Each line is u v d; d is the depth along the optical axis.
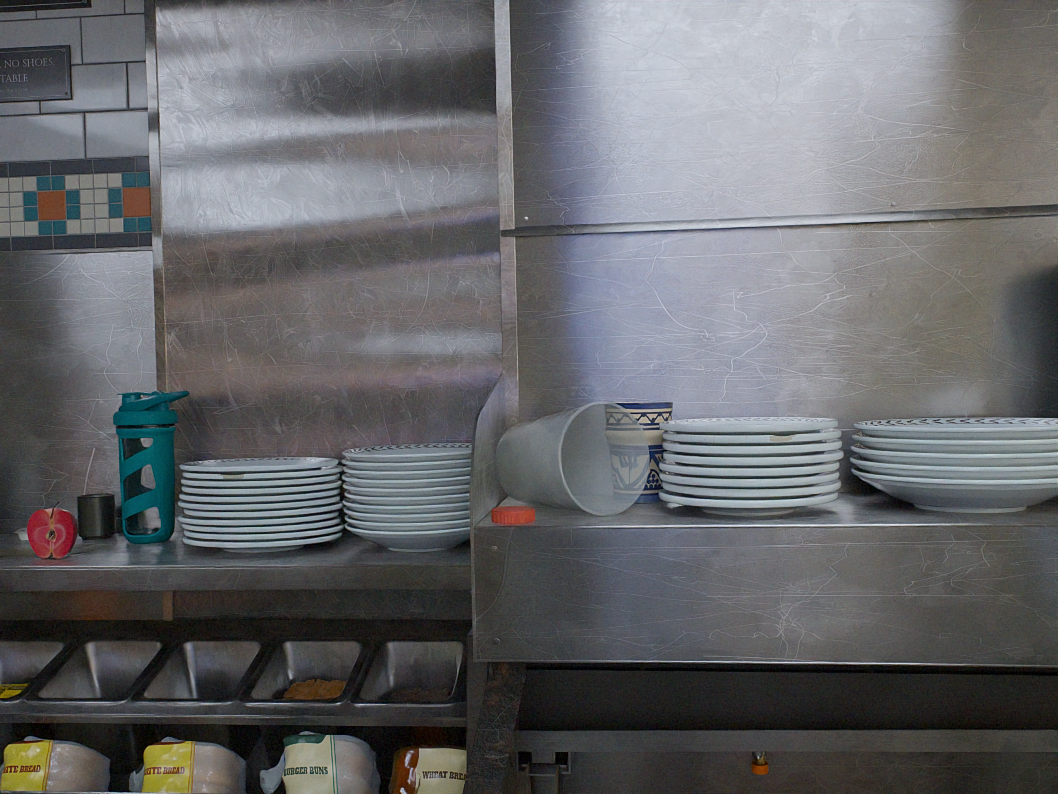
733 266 1.195
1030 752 1.204
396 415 1.690
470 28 1.664
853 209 1.176
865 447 1.104
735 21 1.186
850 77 1.173
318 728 1.513
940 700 1.204
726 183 1.191
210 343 1.722
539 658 0.976
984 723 1.203
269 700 1.494
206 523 1.465
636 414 1.116
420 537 1.416
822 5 1.175
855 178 1.176
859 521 0.955
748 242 1.192
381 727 1.501
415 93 1.676
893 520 0.957
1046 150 1.152
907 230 1.173
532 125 1.214
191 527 1.491
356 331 1.694
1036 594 0.926
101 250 1.736
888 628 0.941
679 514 1.031
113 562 1.445
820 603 0.947
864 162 1.174
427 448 1.618
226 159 1.712
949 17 1.159
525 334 1.221
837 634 0.946
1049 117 1.151
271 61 1.700
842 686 1.213
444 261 1.676
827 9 1.175
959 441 0.942
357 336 1.694
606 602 0.968
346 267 1.694
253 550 1.497
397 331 1.687
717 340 1.198
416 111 1.676
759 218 1.186
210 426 1.725
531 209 1.216
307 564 1.391
